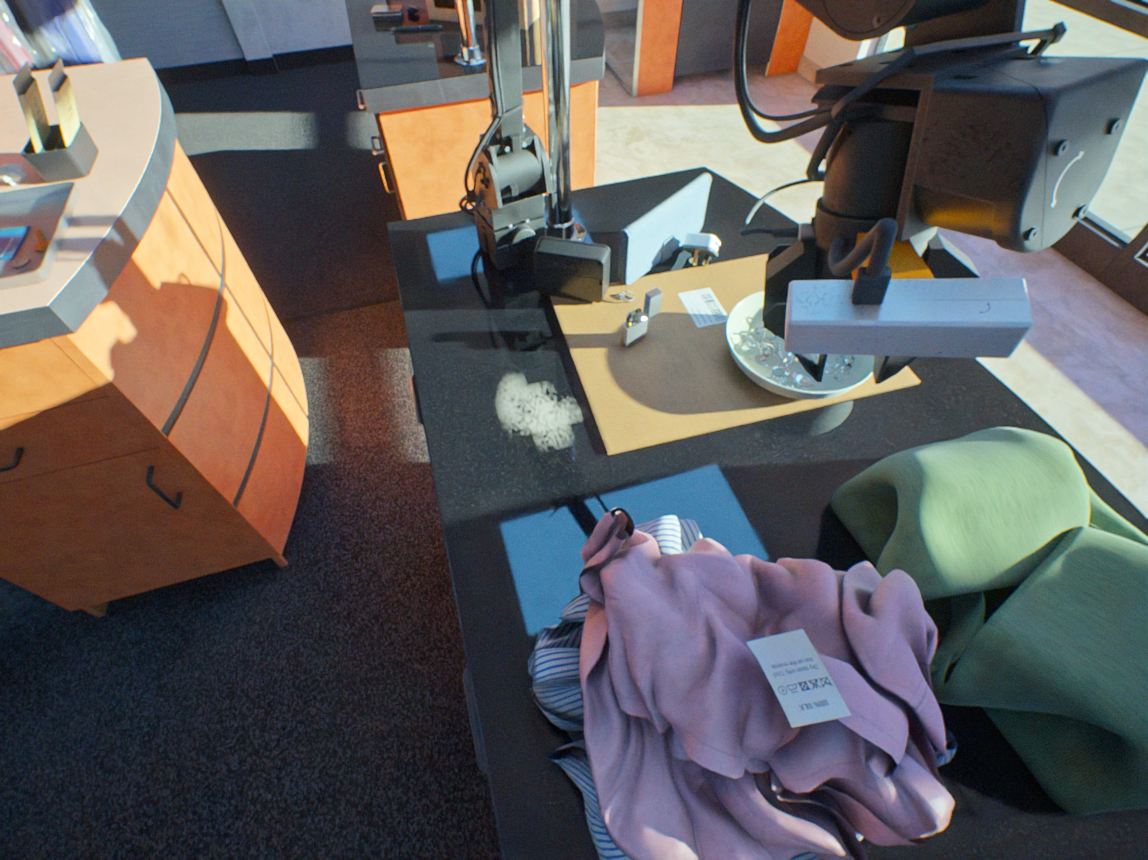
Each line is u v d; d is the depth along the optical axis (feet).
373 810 3.981
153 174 3.437
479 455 2.219
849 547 1.959
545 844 1.467
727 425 2.274
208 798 4.039
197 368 3.830
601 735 1.199
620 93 10.999
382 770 4.128
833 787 1.095
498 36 2.099
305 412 5.739
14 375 2.895
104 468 3.537
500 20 2.061
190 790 4.070
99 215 3.063
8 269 2.766
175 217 3.820
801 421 2.298
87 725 4.339
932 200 0.857
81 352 2.906
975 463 1.685
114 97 3.975
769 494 2.093
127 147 3.526
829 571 1.311
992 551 1.567
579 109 4.970
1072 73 0.715
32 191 3.122
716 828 1.074
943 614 1.712
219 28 11.127
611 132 10.034
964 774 1.547
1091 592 1.465
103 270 2.920
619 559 1.310
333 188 9.028
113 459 3.504
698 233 2.824
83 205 3.126
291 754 4.199
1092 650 1.347
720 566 1.320
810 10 0.901
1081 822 1.479
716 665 1.102
